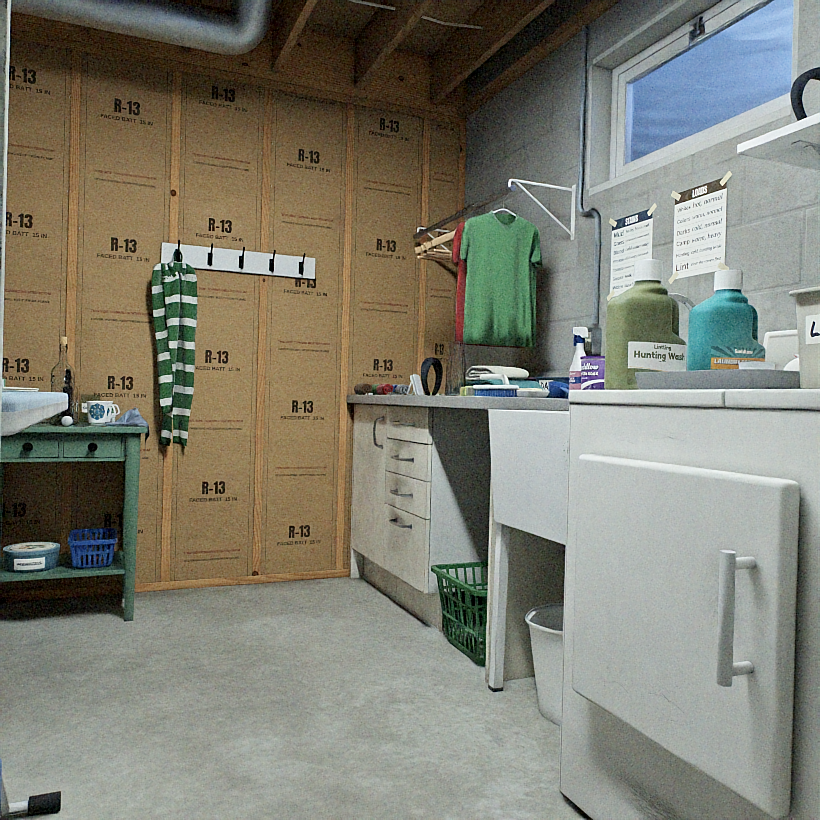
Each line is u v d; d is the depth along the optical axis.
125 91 3.150
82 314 3.100
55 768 1.693
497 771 1.734
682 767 1.280
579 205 2.833
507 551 2.198
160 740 1.843
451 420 2.770
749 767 1.100
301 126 3.456
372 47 3.310
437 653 2.530
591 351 2.704
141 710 2.014
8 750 1.772
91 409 2.843
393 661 2.442
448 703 2.115
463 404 2.380
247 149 3.360
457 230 2.827
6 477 2.996
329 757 1.779
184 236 3.258
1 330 0.360
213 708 2.039
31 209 3.016
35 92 3.015
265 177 3.390
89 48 3.089
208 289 3.299
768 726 1.071
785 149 1.740
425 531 2.737
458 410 2.781
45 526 3.056
